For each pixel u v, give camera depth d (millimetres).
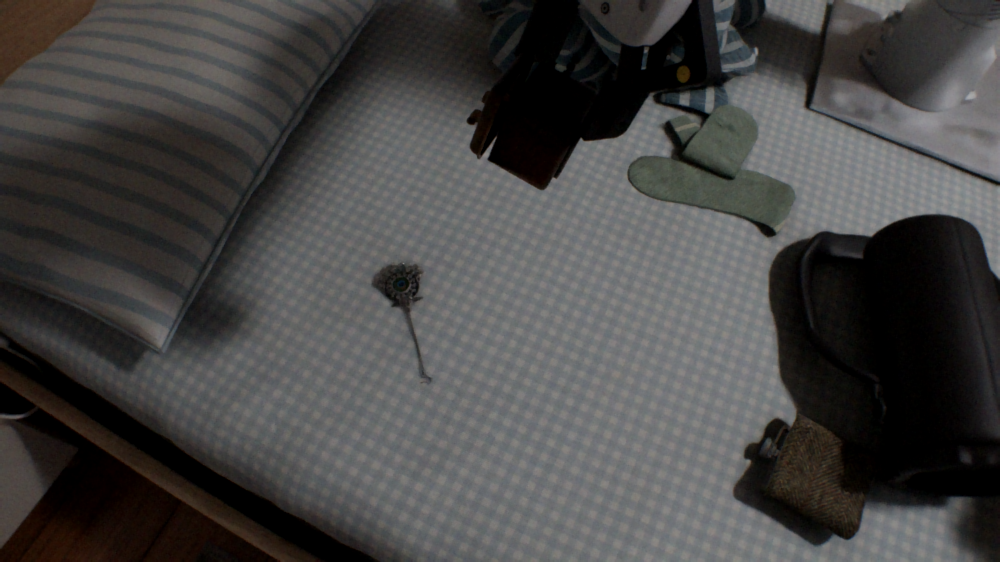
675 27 314
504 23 815
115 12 753
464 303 683
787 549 557
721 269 717
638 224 744
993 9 717
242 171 676
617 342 666
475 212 747
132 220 603
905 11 856
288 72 737
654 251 727
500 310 682
